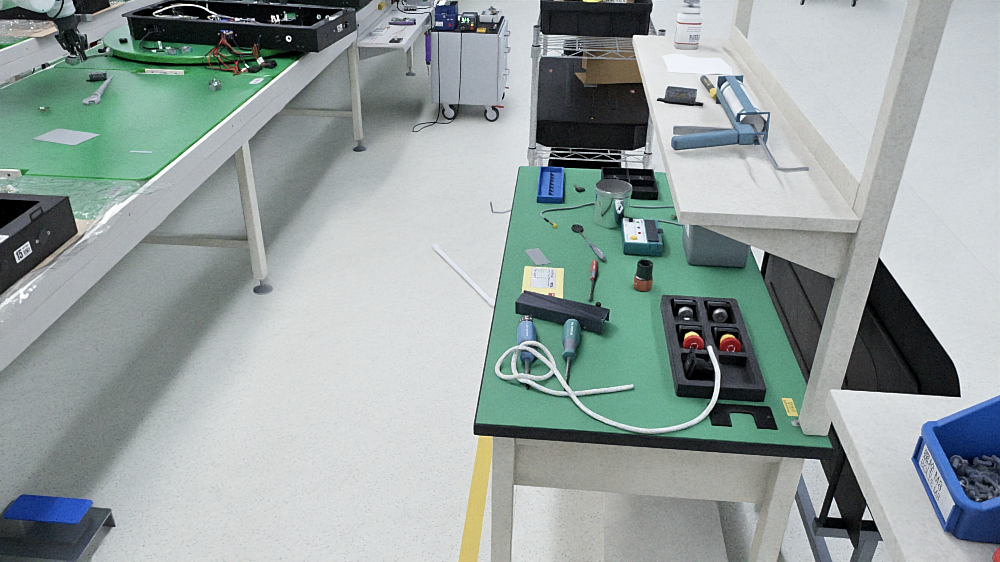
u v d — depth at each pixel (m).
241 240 3.154
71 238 1.913
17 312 1.705
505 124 5.170
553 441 1.382
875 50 7.077
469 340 2.981
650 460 1.436
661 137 1.420
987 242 3.757
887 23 8.099
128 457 2.407
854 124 5.262
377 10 4.778
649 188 2.225
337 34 3.527
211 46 3.432
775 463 1.389
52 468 2.362
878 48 7.145
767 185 1.232
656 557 1.861
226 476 2.342
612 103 3.037
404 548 2.117
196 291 3.269
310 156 4.624
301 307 3.171
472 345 2.953
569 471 1.467
